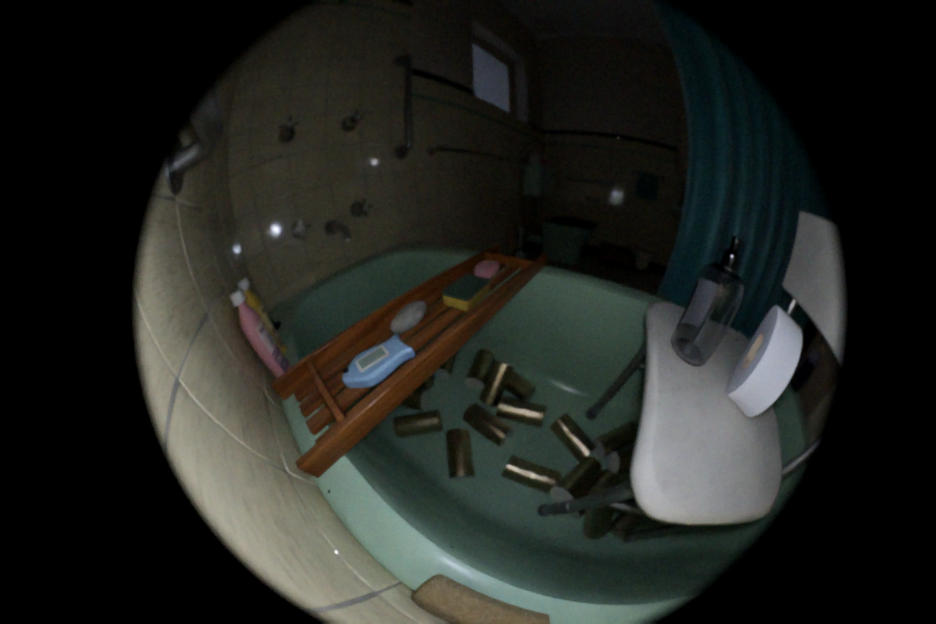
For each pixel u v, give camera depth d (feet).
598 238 7.102
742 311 0.775
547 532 0.932
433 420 1.740
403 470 1.128
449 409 2.076
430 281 1.523
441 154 3.012
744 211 0.521
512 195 5.518
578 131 5.279
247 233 1.037
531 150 5.641
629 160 4.896
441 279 1.620
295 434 0.551
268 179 1.027
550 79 4.381
